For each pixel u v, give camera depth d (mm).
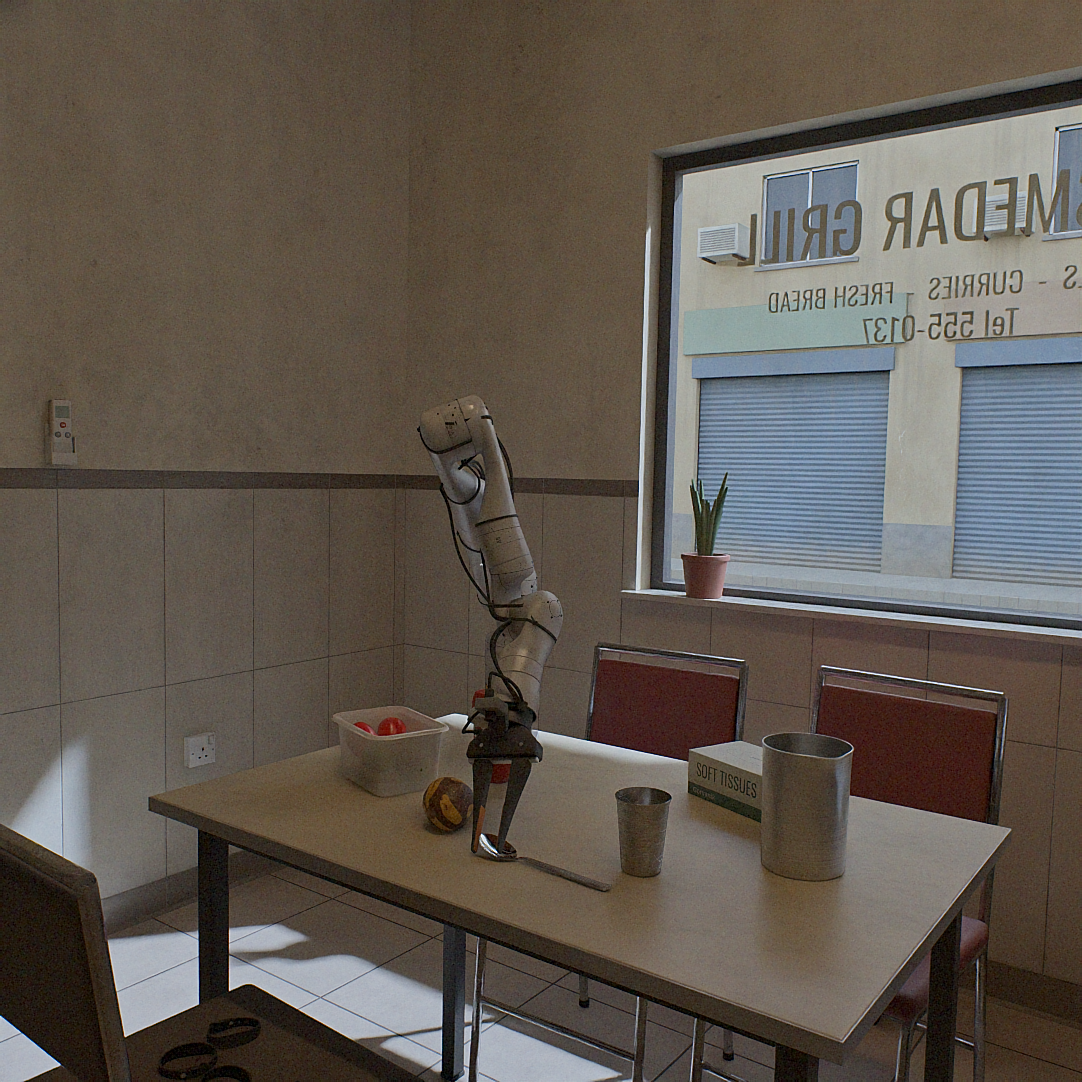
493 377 3287
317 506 3224
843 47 2568
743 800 1534
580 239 3063
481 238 3288
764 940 1124
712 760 1590
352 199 3262
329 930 2769
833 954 1094
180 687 2858
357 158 3269
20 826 2512
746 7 2715
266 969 2546
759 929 1151
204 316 2846
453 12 3311
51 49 2454
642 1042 1833
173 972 2521
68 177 2508
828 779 1280
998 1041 2291
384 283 3400
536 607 1525
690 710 2193
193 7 2758
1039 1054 2242
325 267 3189
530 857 1352
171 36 2710
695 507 2874
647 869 1290
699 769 1616
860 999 1001
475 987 2041
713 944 1112
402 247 3458
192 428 2837
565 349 3115
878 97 2523
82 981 984
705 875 1304
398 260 3446
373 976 2523
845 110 2573
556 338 3133
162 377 2751
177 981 2478
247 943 2683
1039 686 2371
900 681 1997
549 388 3158
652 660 2986
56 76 2468
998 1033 2324
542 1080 2106
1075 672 2325
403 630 3579
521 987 2485
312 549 3218
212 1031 1415
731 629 2831
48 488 2516
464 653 3419
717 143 2836
